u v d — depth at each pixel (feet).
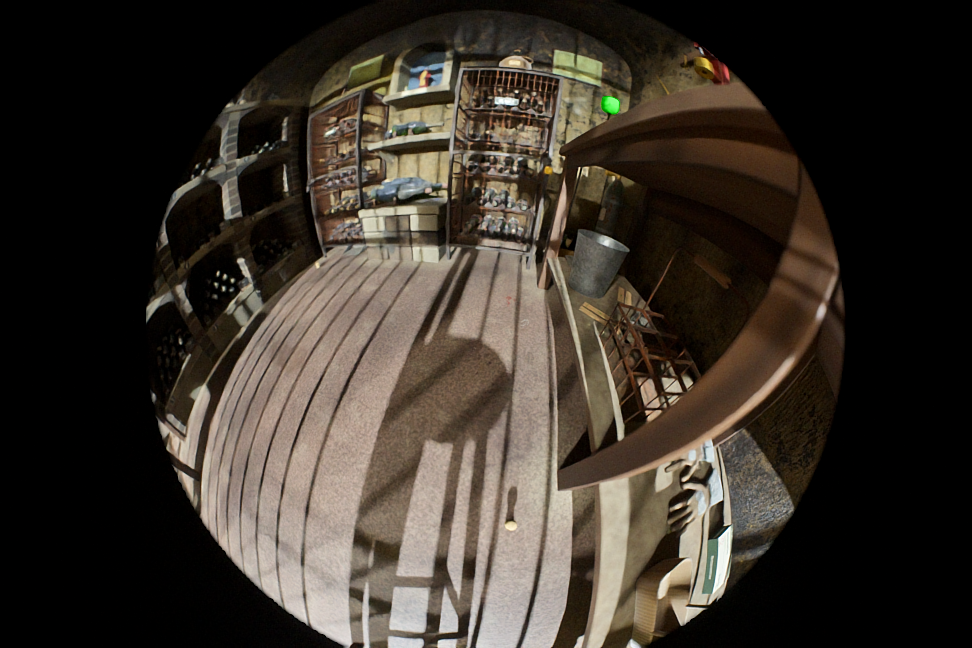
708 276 1.607
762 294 0.735
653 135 0.576
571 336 2.110
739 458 0.655
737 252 0.972
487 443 1.840
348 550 0.681
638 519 0.716
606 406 1.448
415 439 1.760
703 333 1.711
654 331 1.511
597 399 1.498
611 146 1.111
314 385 1.904
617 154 1.055
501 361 2.665
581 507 1.338
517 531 1.178
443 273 4.290
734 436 0.855
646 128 0.584
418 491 1.370
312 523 0.721
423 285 3.855
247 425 1.050
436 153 3.909
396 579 0.609
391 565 0.720
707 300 1.652
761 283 0.734
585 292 2.714
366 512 1.069
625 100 2.046
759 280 0.759
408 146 3.455
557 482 1.543
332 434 1.546
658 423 0.668
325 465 1.266
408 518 1.146
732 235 0.992
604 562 0.520
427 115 3.061
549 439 1.916
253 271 2.294
